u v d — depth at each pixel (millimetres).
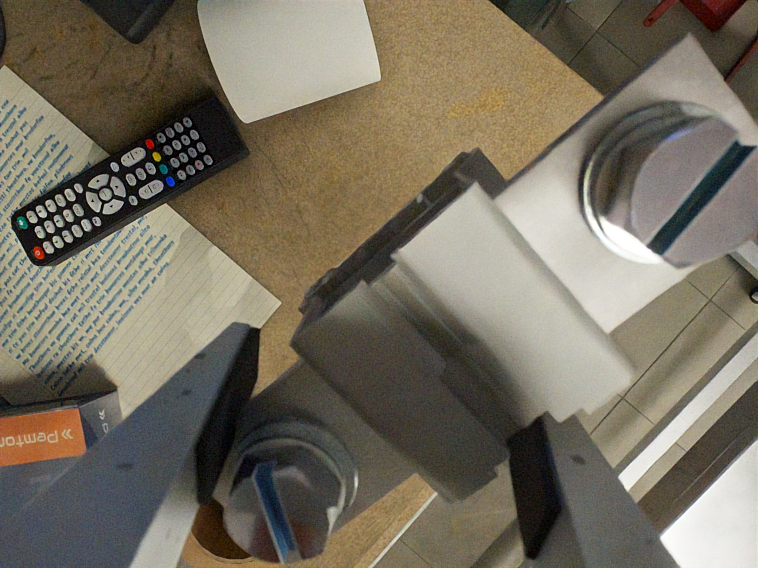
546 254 88
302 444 96
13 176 443
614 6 1249
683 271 88
